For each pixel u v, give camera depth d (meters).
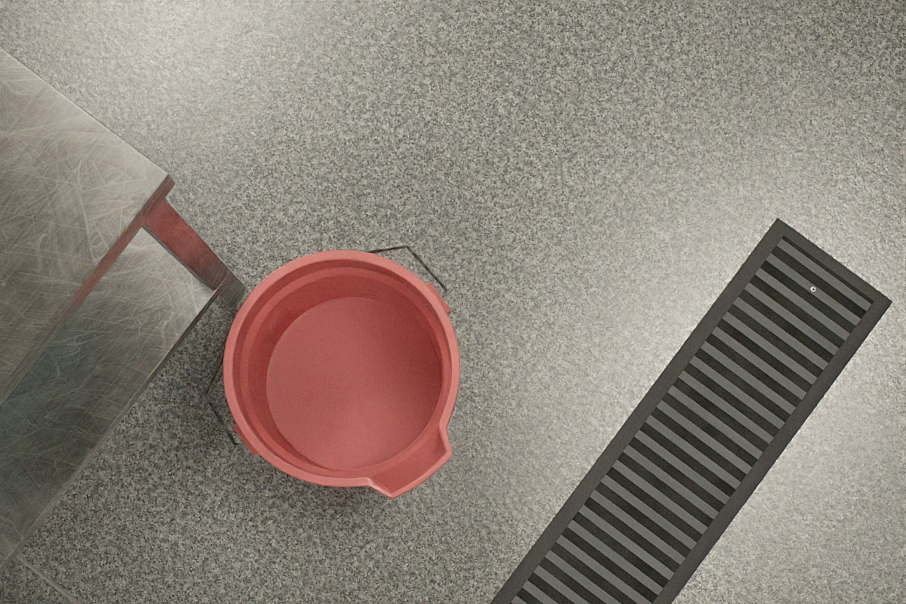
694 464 2.541
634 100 2.614
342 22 2.633
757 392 2.553
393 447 2.546
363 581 2.529
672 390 2.554
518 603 2.517
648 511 2.532
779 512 2.536
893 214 2.589
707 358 2.560
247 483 2.548
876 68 2.617
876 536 2.530
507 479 2.545
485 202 2.597
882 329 2.568
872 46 2.621
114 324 2.377
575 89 2.617
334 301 2.573
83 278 1.697
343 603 2.525
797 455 2.546
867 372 2.560
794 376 2.556
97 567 2.535
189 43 2.631
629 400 2.558
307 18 2.634
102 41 2.632
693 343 2.564
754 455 2.541
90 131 1.715
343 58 2.626
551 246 2.587
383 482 2.328
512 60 2.623
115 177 1.709
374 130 2.612
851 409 2.553
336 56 2.626
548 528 2.535
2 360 1.688
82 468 2.373
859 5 2.629
